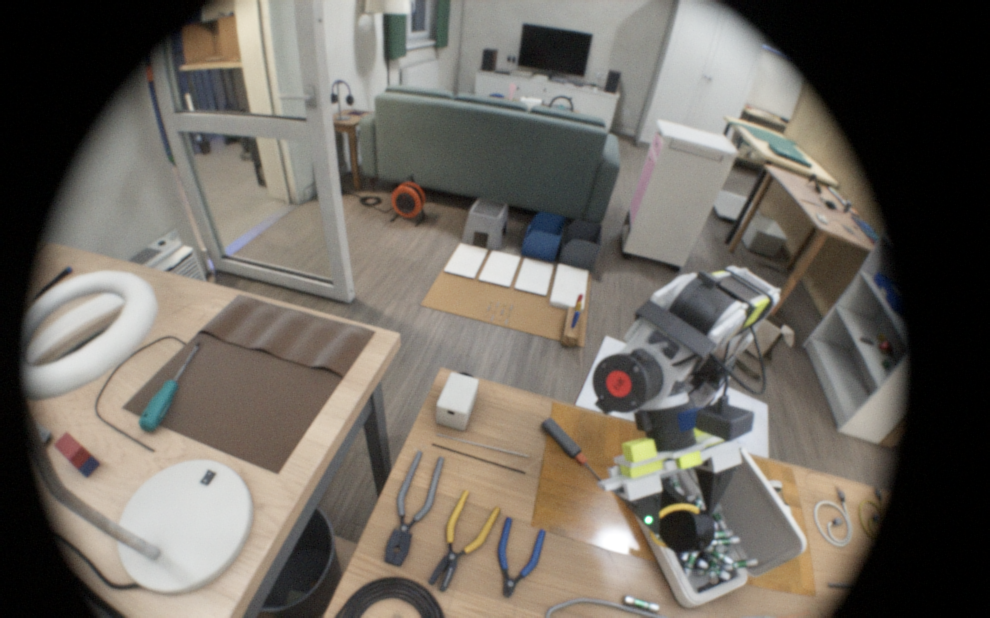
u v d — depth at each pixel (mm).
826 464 1689
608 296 2468
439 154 2817
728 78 4118
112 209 1587
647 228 2607
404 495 643
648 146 5022
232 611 408
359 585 549
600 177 2605
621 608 547
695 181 2303
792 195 2193
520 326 2184
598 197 2702
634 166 4395
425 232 2833
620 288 2544
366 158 2988
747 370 2072
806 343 2288
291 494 513
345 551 1134
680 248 2628
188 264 1761
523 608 546
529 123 2500
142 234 1793
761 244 3118
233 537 448
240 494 486
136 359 647
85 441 525
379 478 1056
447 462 701
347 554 1129
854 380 2008
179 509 455
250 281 2276
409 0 3704
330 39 2673
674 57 4174
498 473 694
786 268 3030
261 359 672
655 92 4513
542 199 2835
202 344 684
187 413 581
